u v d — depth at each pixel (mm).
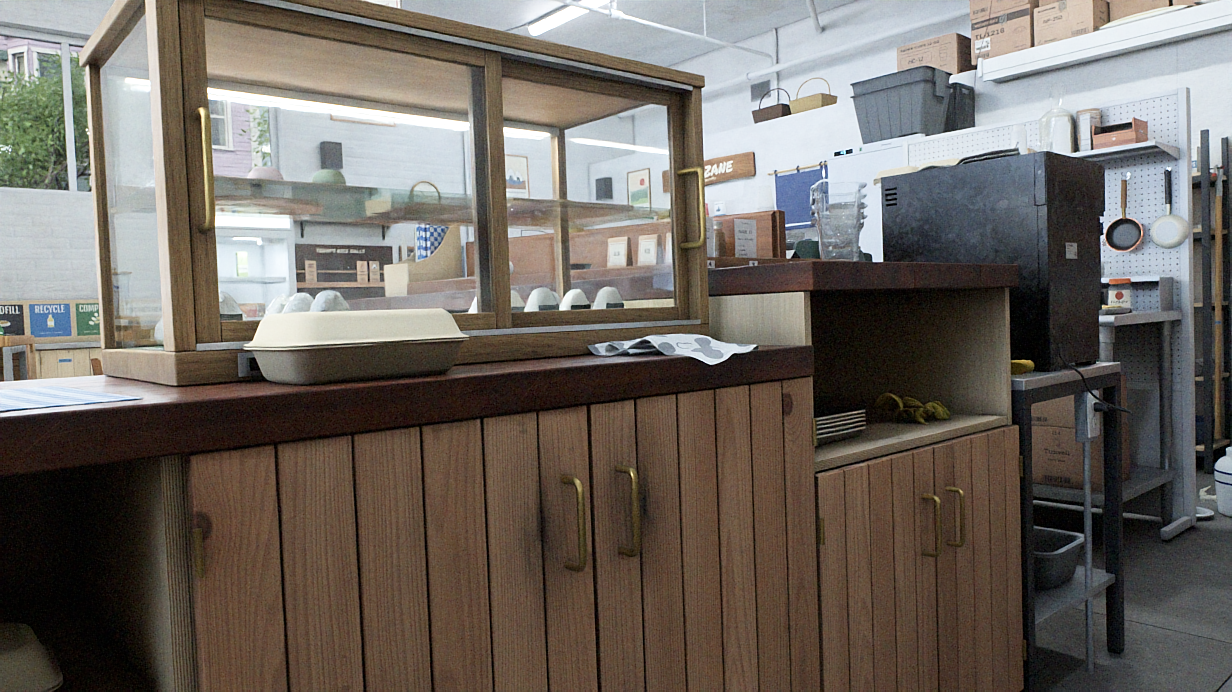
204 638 799
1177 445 3555
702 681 1242
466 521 983
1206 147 4500
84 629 1048
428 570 954
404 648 933
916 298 2070
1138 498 3674
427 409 947
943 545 1695
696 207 1510
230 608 814
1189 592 2783
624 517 1142
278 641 844
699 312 1518
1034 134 3928
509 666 1023
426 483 950
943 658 1696
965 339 1982
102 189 1259
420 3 6932
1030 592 1954
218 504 807
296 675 856
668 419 1195
